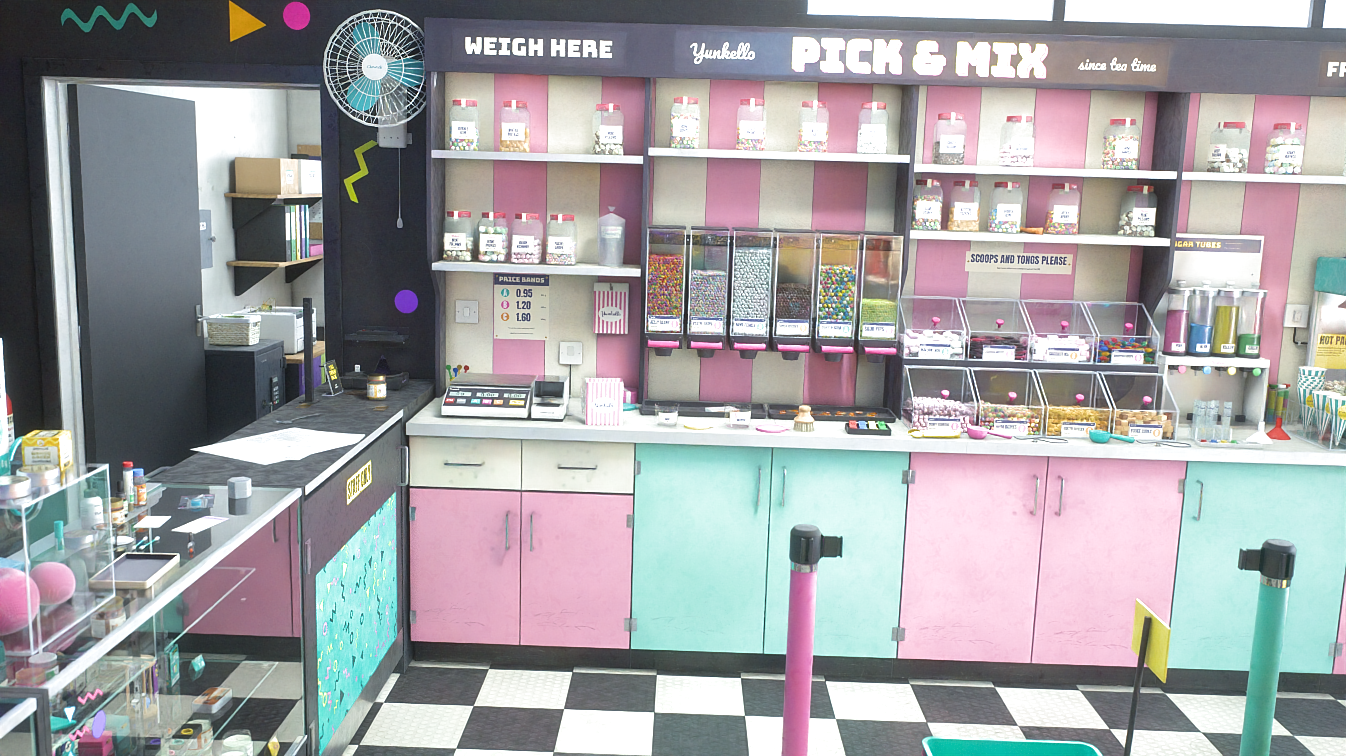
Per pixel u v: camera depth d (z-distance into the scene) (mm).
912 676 4236
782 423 4188
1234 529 4049
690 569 4114
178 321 5511
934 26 4390
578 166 4431
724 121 4392
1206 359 4315
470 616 4160
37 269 4539
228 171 6597
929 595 4112
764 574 4111
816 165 4411
